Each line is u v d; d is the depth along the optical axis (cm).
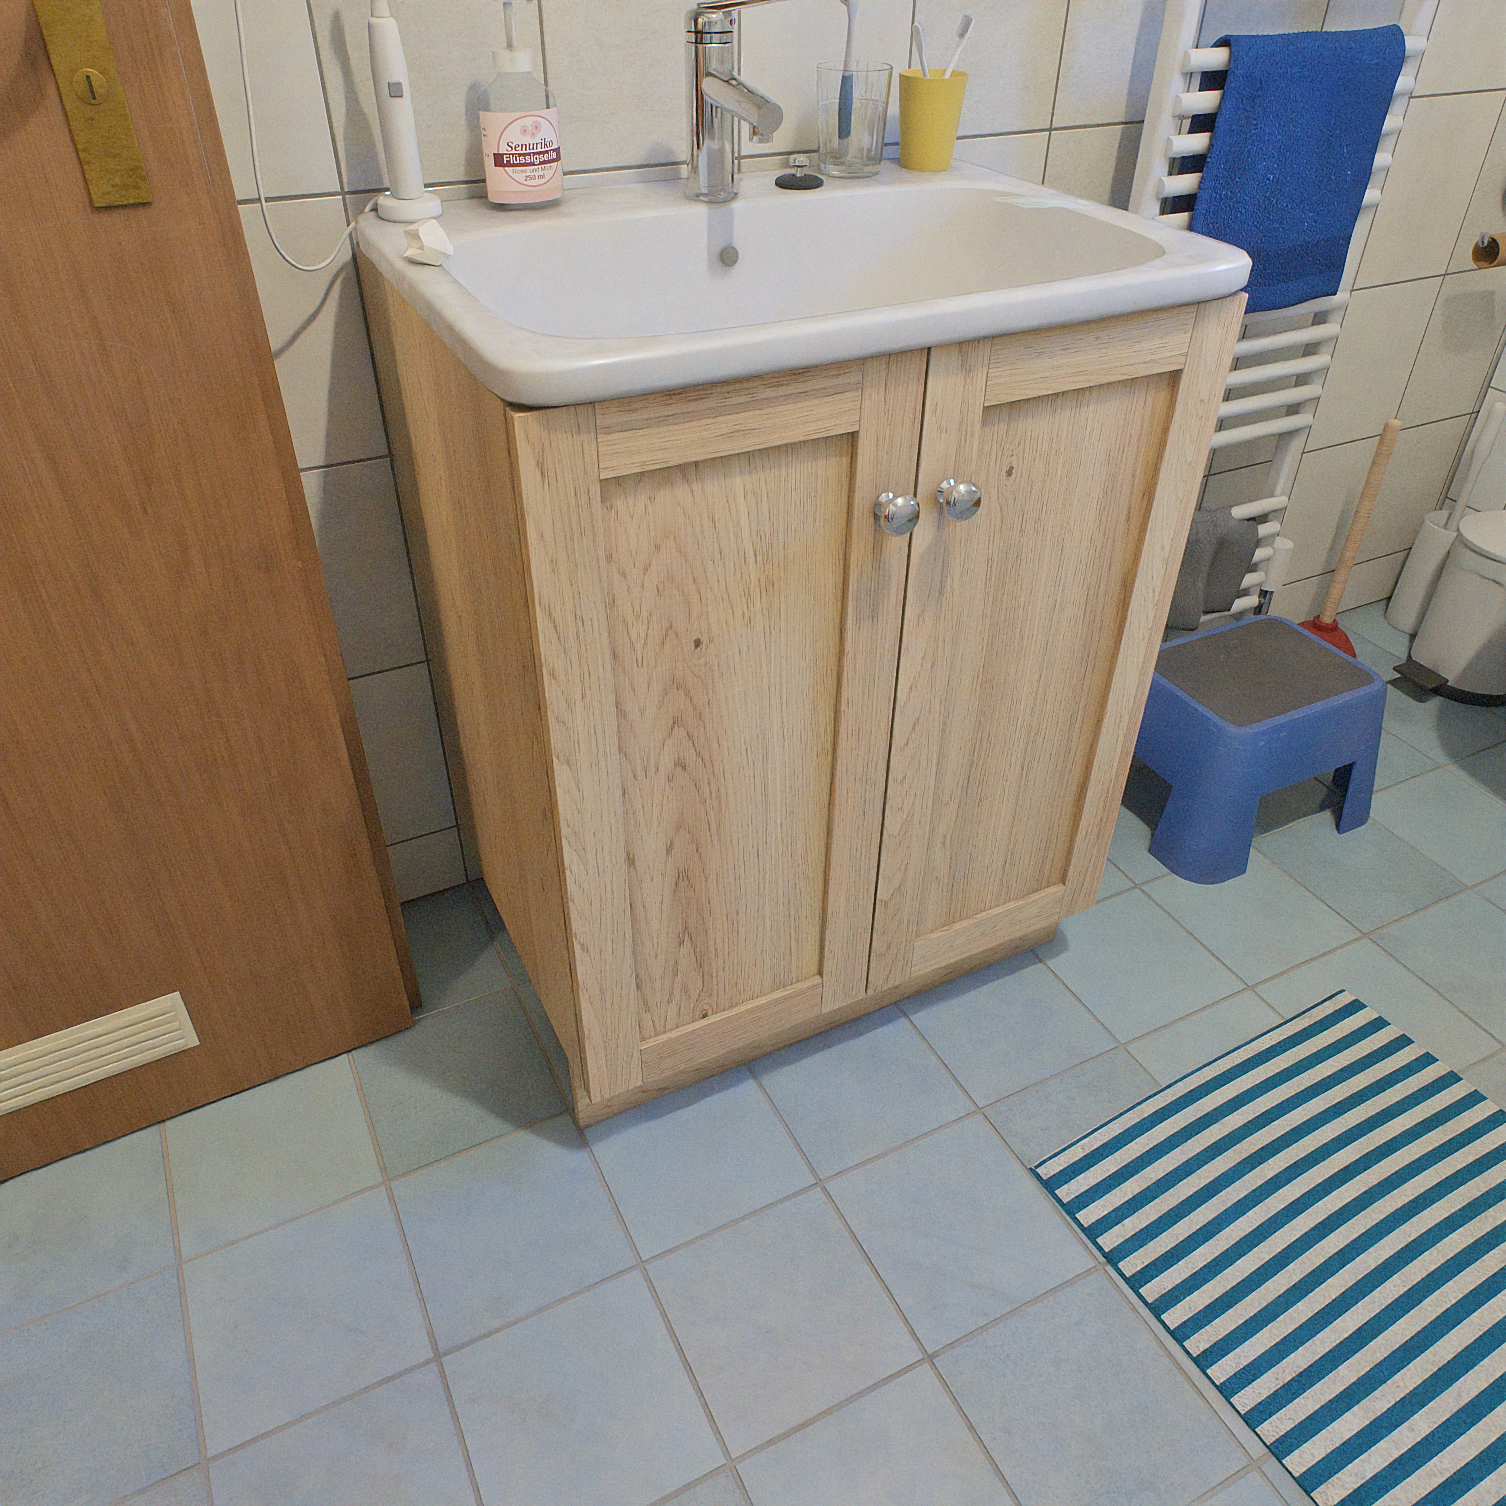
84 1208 119.6
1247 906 155.9
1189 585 173.0
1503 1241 117.5
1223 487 184.1
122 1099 123.0
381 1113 129.0
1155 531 109.7
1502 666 189.1
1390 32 137.3
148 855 109.6
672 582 89.2
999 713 114.9
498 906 139.0
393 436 118.2
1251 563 179.7
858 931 122.4
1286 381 177.6
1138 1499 99.1
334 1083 132.1
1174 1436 103.1
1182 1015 141.0
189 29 80.9
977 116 131.5
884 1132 127.6
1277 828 168.7
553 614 85.1
